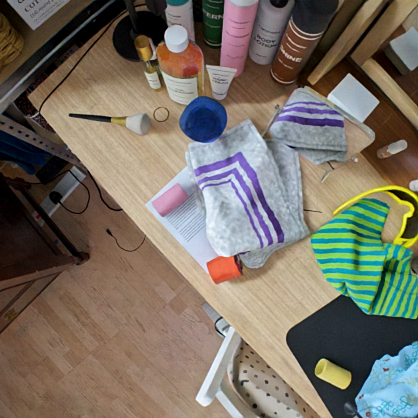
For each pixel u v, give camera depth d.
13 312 1.004
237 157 0.599
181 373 1.328
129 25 0.606
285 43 0.484
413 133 0.588
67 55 0.941
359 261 0.561
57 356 1.332
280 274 0.597
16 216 1.024
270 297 0.595
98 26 0.924
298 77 0.614
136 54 0.605
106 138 0.610
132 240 1.354
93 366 1.330
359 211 0.585
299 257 0.598
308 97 0.423
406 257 0.569
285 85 0.607
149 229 0.602
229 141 0.604
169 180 0.606
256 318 0.593
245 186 0.563
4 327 1.077
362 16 0.416
